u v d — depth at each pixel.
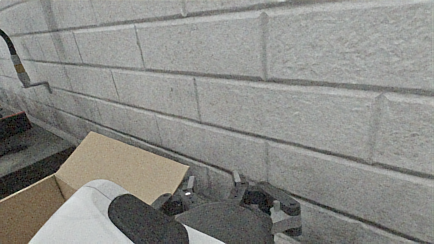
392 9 0.186
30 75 0.817
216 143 0.370
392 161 0.227
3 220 0.437
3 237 0.441
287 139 0.289
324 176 0.278
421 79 0.191
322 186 0.284
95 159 0.475
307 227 0.323
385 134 0.222
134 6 0.365
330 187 0.278
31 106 0.967
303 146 0.279
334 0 0.207
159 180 0.380
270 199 0.212
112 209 0.079
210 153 0.388
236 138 0.340
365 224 0.269
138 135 0.513
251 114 0.308
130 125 0.518
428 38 0.180
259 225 0.143
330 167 0.269
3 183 0.590
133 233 0.075
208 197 0.440
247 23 0.264
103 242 0.072
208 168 0.407
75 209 0.075
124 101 0.494
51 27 0.572
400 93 0.203
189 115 0.384
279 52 0.254
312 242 0.327
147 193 0.374
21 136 0.803
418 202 0.227
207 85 0.335
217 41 0.297
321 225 0.307
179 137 0.424
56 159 0.673
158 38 0.360
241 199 0.198
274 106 0.283
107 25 0.428
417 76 0.192
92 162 0.472
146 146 0.510
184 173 0.370
